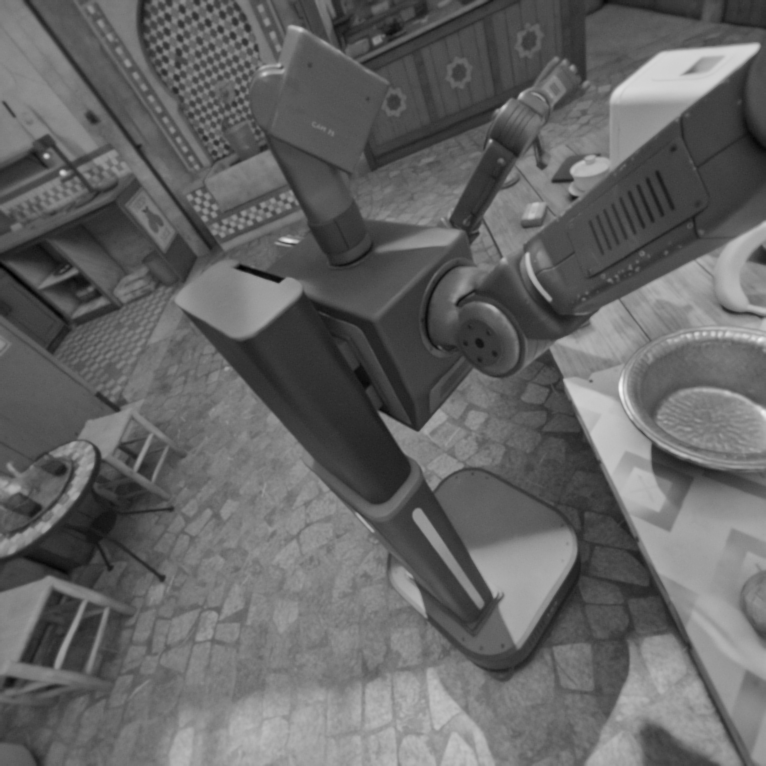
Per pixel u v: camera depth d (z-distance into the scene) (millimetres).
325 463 660
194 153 3746
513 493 1241
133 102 3552
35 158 3533
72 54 3178
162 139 3759
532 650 1094
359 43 3398
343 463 555
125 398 2918
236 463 2104
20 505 1421
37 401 2290
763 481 566
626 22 4257
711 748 954
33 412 2254
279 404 522
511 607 1050
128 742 1413
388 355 488
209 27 3241
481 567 1138
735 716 439
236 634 1524
